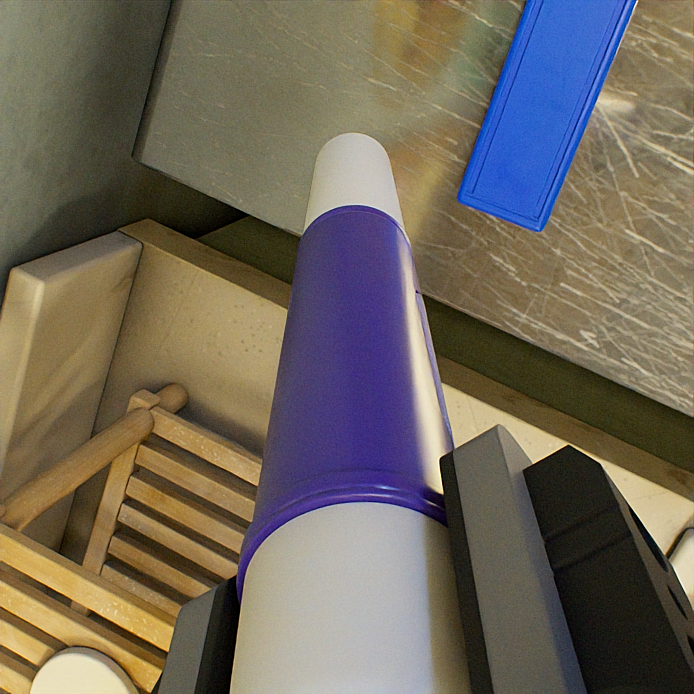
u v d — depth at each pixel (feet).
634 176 1.129
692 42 1.065
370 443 0.317
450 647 0.248
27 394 1.393
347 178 0.574
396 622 0.247
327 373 0.363
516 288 1.217
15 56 1.121
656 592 0.216
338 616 0.249
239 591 0.309
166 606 1.617
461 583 0.241
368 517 0.283
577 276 1.188
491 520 0.254
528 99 1.112
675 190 1.120
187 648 0.298
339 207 0.525
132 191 1.562
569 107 1.100
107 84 1.340
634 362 1.199
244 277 1.554
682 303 1.157
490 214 1.173
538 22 1.082
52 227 1.376
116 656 1.145
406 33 1.162
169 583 1.599
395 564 0.267
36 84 1.185
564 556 0.245
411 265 0.492
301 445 0.326
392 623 0.247
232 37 1.233
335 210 0.523
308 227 0.530
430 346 0.418
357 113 1.212
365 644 0.240
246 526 1.654
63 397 1.513
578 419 1.577
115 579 1.635
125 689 1.132
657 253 1.148
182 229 1.831
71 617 1.155
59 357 1.436
